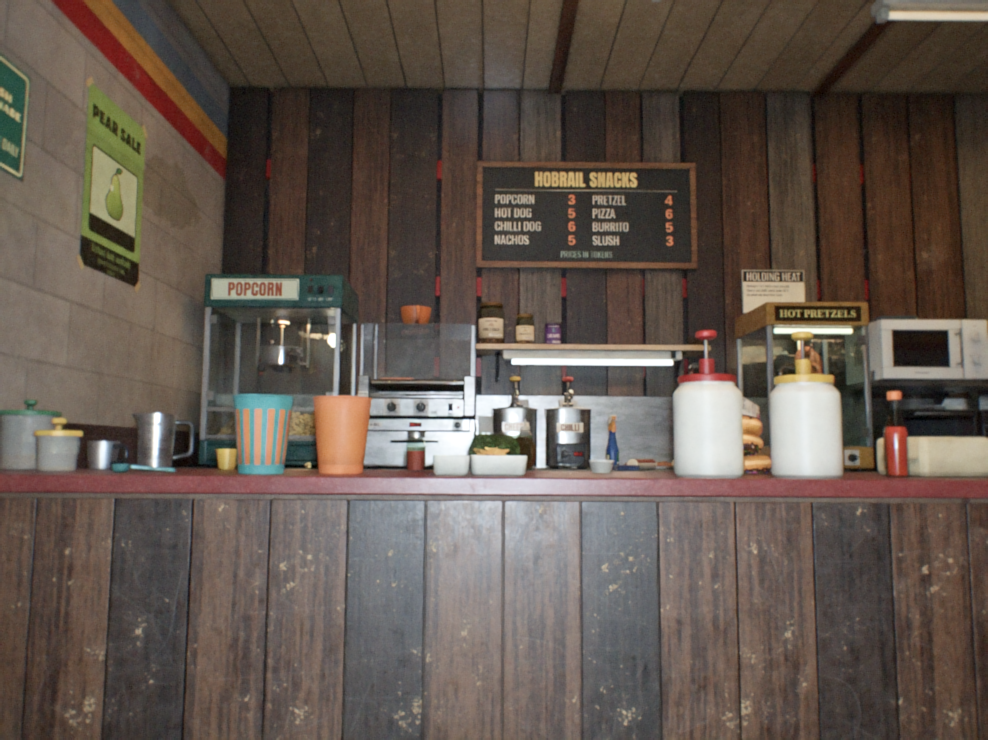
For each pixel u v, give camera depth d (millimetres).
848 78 3791
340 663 1437
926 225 3869
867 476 1719
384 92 3922
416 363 3782
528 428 3124
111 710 1424
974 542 1467
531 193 3848
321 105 3911
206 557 1455
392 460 3196
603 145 3902
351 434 1647
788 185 3885
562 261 3814
